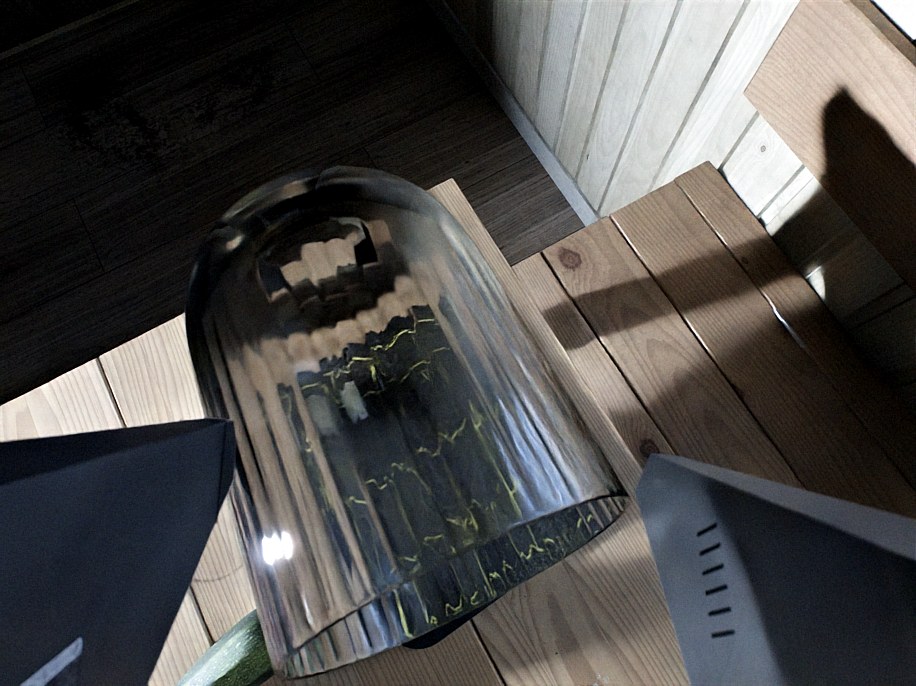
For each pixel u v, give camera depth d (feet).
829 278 2.431
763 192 2.526
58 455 0.210
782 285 2.537
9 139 4.538
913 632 0.166
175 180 4.407
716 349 2.460
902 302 2.185
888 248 2.022
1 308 4.136
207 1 4.893
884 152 1.863
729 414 2.381
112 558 0.226
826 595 0.202
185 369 1.449
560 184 4.266
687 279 2.553
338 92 4.608
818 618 0.205
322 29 4.788
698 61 2.490
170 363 1.454
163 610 0.277
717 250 2.589
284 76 4.661
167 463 0.268
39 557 0.182
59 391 1.439
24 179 4.433
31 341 4.061
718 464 2.325
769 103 2.172
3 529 0.165
